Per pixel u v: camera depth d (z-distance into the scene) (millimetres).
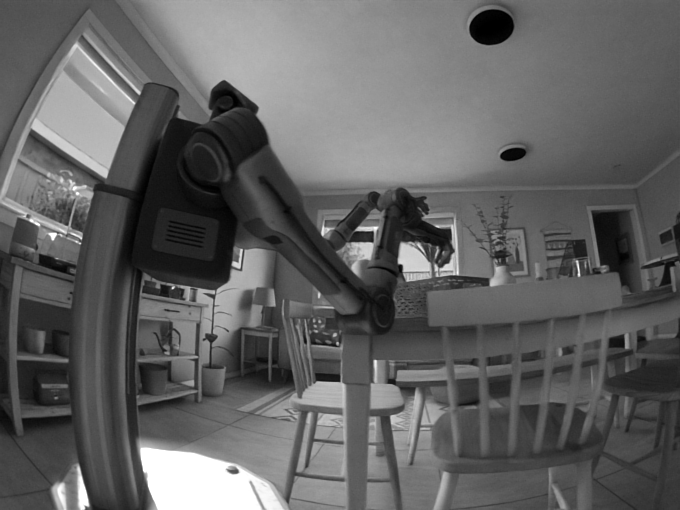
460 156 3315
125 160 479
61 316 962
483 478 880
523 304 463
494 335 696
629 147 2825
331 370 2667
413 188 4138
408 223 848
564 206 3834
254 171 429
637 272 3648
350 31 1803
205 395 1828
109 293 390
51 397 628
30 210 903
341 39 1867
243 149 424
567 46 1728
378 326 583
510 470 392
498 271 1120
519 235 3763
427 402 2164
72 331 327
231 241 498
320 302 3733
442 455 469
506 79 2144
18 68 661
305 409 824
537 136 2844
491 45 1785
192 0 1426
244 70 2090
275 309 3761
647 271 3286
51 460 362
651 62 1629
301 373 1053
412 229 857
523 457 402
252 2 1527
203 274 453
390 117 2699
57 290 789
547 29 1629
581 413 544
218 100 700
